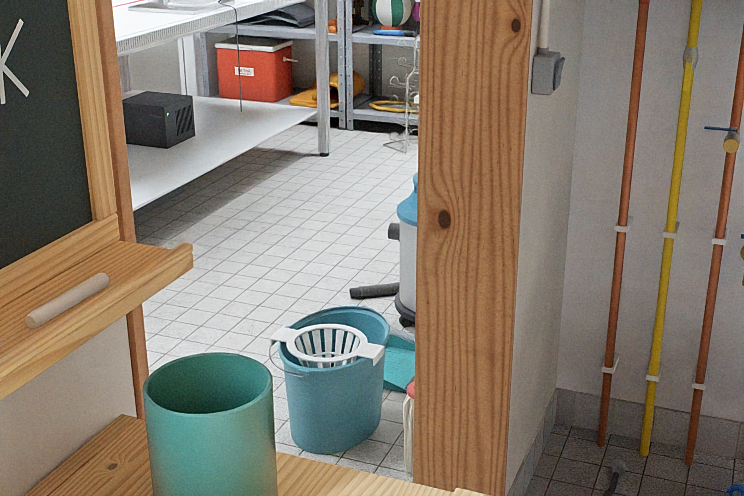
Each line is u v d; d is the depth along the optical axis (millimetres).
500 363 2037
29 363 515
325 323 2742
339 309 2758
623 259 2381
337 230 4044
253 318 3288
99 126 634
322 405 2477
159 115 4268
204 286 3531
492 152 1883
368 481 651
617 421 2611
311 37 5369
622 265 2384
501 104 1843
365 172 4767
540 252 2185
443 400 2122
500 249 1947
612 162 2381
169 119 4297
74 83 615
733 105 2157
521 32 1782
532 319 2206
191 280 3581
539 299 2252
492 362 2043
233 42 5671
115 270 625
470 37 1821
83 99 619
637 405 2573
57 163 610
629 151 2274
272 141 5280
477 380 2072
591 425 2644
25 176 585
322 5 4725
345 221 4141
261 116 4832
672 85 2265
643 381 2550
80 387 684
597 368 2586
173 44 5537
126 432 707
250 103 5081
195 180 4663
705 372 2401
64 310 565
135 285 596
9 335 541
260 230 4047
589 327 2554
